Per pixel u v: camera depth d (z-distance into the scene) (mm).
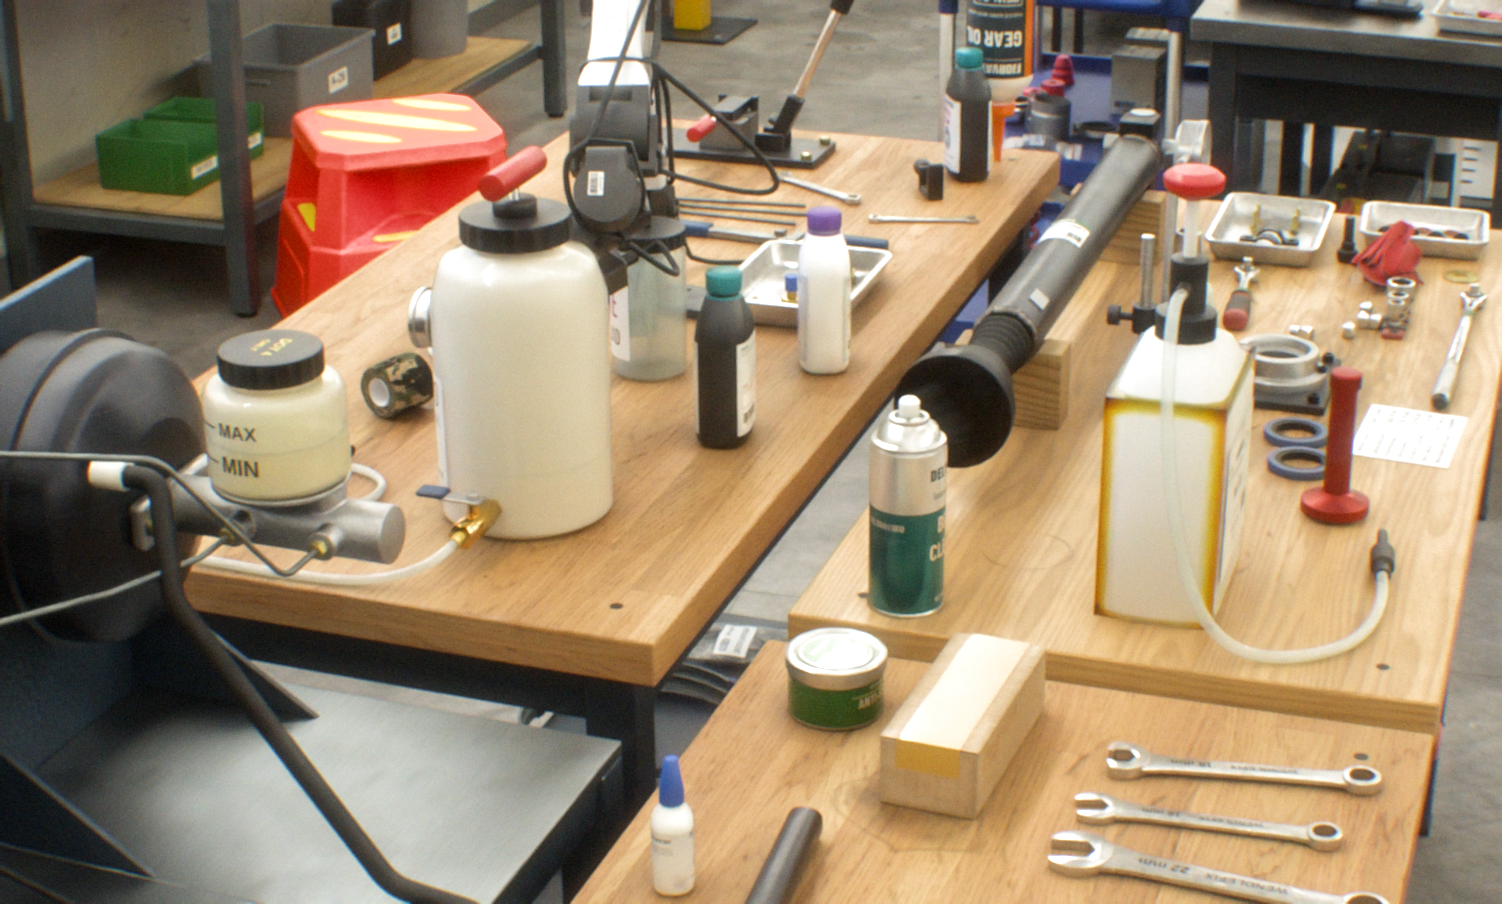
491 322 2076
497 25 7863
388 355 2577
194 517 1752
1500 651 3860
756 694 1999
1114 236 2975
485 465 2128
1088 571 2200
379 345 2605
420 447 2349
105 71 5815
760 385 2487
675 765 1699
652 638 1982
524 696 2079
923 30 7746
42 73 5571
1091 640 2078
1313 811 1815
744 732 1942
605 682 2040
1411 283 2788
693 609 2056
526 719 3305
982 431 2288
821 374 2513
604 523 2186
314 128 5158
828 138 3246
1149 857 1748
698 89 7096
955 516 2313
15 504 1694
